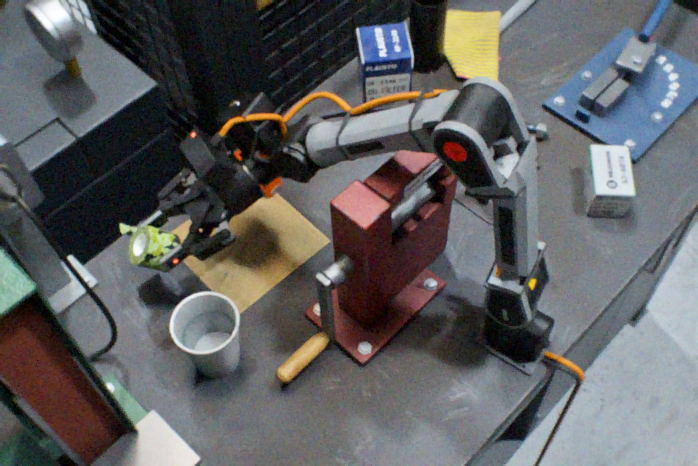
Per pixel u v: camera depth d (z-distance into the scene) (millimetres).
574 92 1379
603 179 1215
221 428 1083
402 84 1333
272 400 1103
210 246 1072
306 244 1240
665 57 1417
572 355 1548
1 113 1349
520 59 1443
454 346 1138
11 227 1054
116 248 1248
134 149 1439
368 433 1073
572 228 1241
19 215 983
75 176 1369
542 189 1283
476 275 1200
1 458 901
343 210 942
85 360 700
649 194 1271
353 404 1096
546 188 1284
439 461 1049
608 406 2000
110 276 1220
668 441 1947
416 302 1165
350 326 1147
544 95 1393
